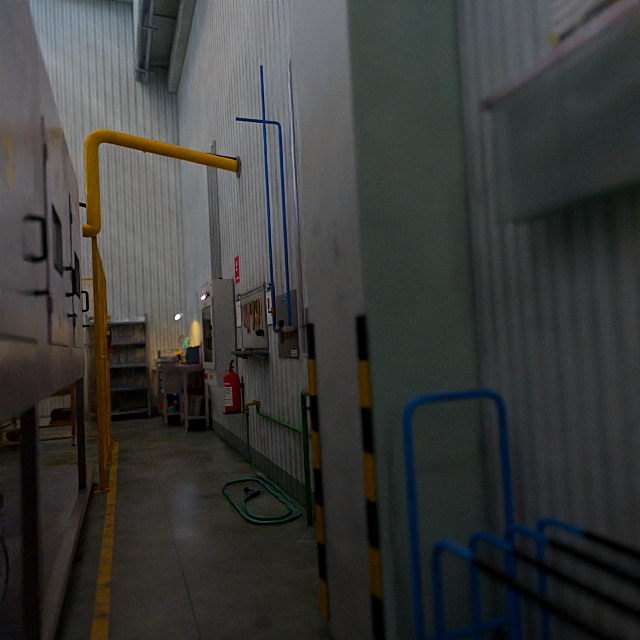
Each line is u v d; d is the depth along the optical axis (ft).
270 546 9.448
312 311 6.700
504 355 5.295
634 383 3.990
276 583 7.972
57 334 7.328
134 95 30.888
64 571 7.568
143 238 30.590
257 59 13.997
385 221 5.381
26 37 5.768
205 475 15.022
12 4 5.028
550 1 4.596
